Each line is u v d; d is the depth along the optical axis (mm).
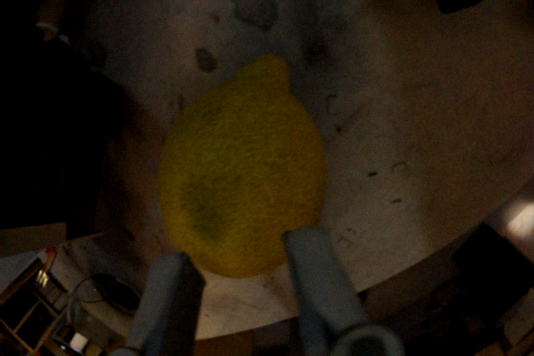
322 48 109
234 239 71
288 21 104
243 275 87
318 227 59
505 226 1039
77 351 112
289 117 74
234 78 82
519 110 104
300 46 110
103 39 109
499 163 123
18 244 54
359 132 126
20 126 58
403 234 152
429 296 1307
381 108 119
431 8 90
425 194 138
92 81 96
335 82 116
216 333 221
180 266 58
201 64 116
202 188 67
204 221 70
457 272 1207
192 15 104
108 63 116
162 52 113
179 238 78
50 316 803
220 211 68
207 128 68
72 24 103
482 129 115
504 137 114
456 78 105
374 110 120
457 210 141
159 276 54
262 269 85
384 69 110
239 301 191
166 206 76
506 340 1101
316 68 114
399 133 124
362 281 173
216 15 104
